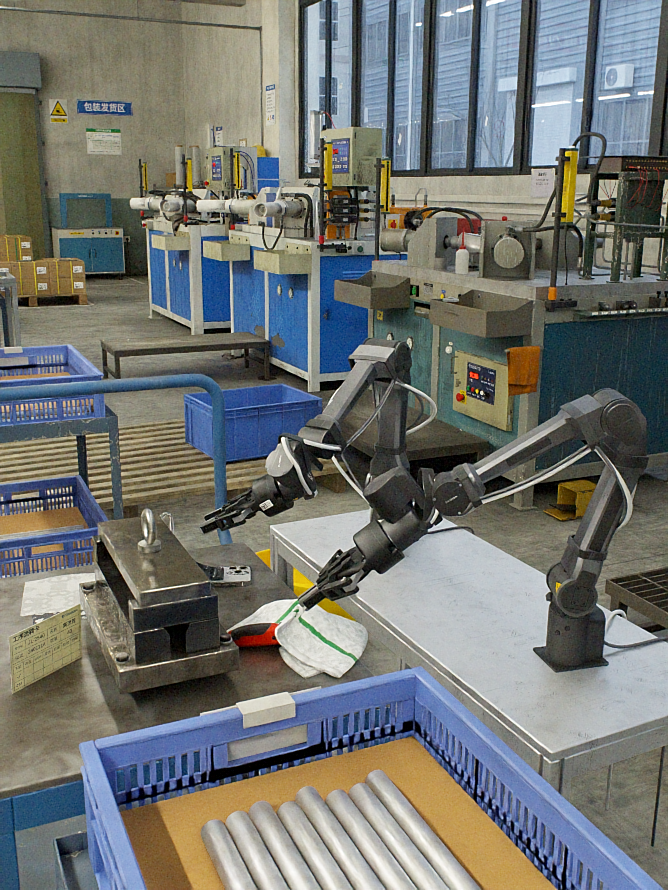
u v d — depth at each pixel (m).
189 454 4.321
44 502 3.432
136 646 1.270
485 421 4.123
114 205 13.984
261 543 3.579
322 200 5.713
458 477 1.391
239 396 4.533
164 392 6.196
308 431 1.686
